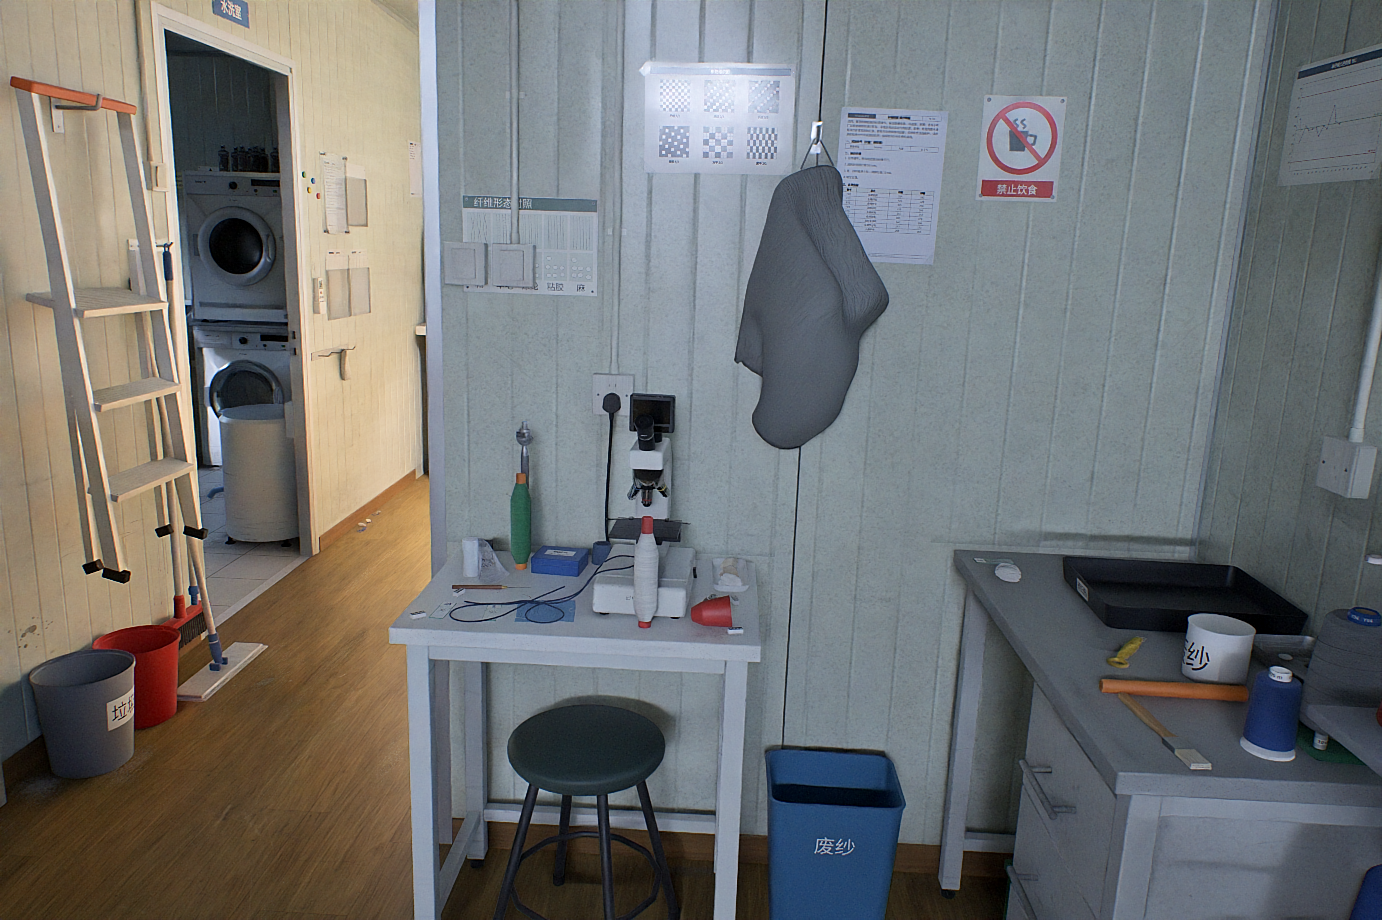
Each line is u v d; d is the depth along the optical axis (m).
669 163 1.976
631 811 2.225
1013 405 2.049
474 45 1.946
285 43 3.876
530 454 2.119
